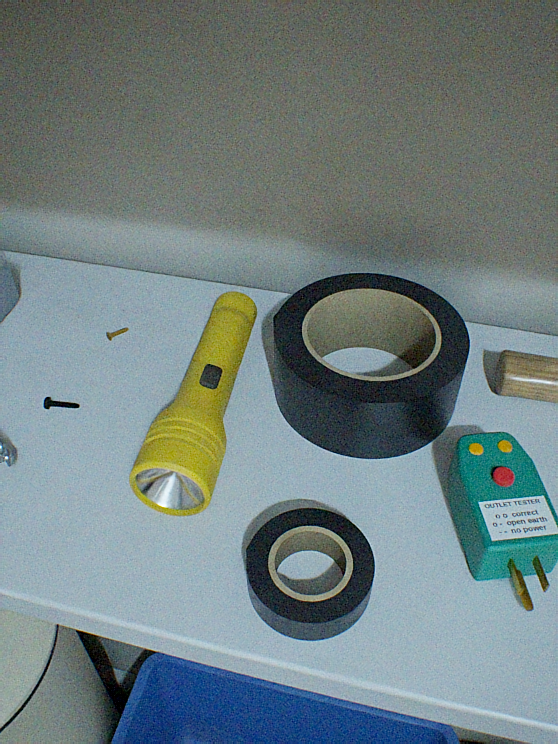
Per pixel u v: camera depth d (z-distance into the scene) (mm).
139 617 325
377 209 439
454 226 433
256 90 404
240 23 378
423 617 325
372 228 450
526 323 471
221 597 333
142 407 423
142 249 512
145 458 342
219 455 364
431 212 431
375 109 394
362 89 387
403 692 300
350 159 420
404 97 385
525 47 350
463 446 359
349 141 412
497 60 358
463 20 348
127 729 950
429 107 385
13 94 446
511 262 441
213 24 382
